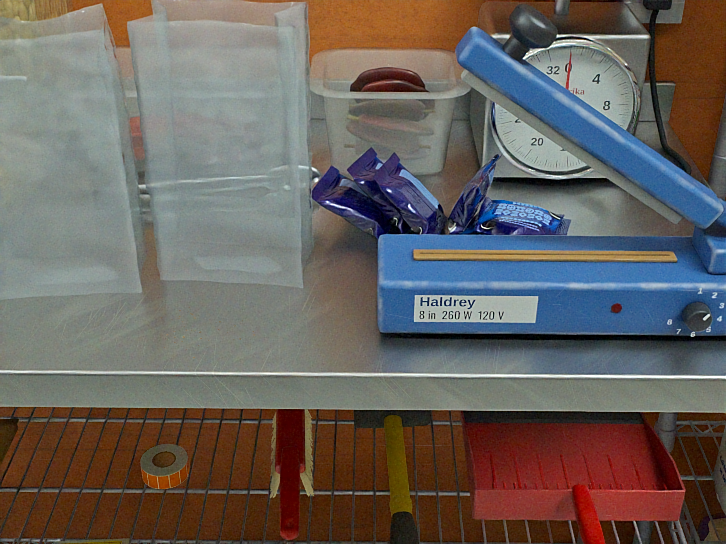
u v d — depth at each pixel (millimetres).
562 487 1208
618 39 990
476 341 824
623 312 806
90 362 797
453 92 1206
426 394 795
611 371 790
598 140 755
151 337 827
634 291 795
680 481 1155
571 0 1164
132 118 1156
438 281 796
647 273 807
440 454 1538
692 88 1220
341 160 1124
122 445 1533
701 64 1204
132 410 1496
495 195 1052
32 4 1026
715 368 794
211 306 867
